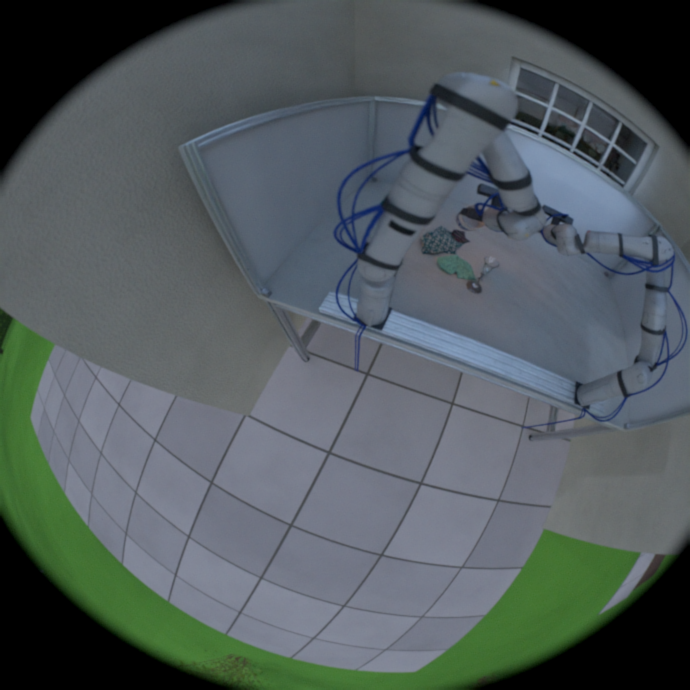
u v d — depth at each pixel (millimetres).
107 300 400
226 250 764
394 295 872
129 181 291
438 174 258
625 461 684
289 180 699
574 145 535
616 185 486
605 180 524
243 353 1172
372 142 1005
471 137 187
